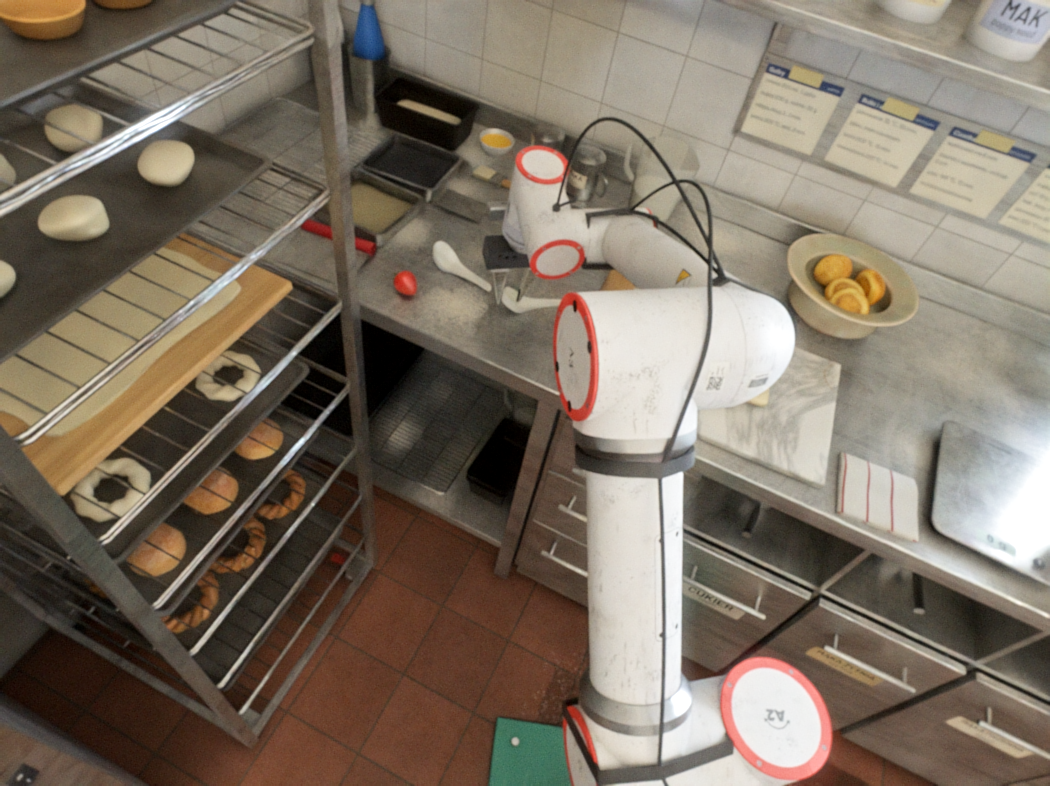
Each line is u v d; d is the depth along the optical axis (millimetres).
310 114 1538
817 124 1299
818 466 1081
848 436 1153
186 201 755
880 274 1325
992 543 1027
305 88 1605
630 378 549
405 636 1713
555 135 1442
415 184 1361
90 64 536
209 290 683
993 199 1258
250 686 1588
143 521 906
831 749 1690
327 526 1529
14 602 1464
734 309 577
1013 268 1332
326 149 779
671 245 800
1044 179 1200
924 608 1290
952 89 1171
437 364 2066
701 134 1415
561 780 1547
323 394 1894
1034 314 1362
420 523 1917
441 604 1779
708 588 1345
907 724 1447
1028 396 1285
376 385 1924
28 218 702
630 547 596
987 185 1246
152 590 1035
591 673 660
